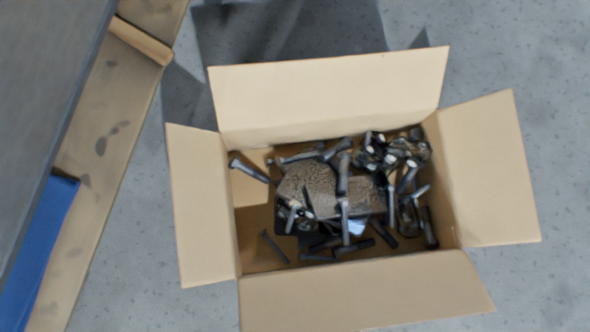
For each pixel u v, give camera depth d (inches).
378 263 31.85
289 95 31.33
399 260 31.96
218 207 31.23
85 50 19.67
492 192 31.25
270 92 31.00
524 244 39.32
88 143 32.42
